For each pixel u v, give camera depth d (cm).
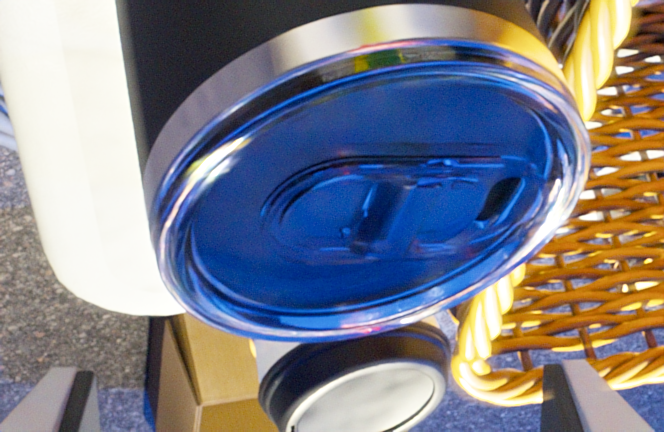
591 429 14.5
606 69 34.3
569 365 16.0
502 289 41.0
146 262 56.4
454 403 243.5
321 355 46.8
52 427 13.9
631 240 51.7
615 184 52.2
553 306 49.2
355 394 48.3
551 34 36.3
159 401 186.9
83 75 46.8
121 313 189.9
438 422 247.4
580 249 50.5
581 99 35.0
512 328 48.5
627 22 33.0
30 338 187.5
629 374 48.6
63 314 185.6
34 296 180.3
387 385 48.6
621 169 52.8
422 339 48.2
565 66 34.6
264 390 48.1
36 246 172.3
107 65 46.8
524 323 48.4
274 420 48.6
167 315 180.3
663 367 49.1
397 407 50.2
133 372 202.7
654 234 51.8
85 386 15.0
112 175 51.5
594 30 33.1
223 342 171.4
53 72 46.2
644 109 59.2
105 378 201.6
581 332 49.2
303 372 46.9
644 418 274.7
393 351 47.2
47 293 180.7
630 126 53.6
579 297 49.5
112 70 47.1
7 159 157.9
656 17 53.5
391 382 48.6
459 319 44.4
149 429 217.3
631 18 52.9
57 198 51.5
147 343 197.9
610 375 48.4
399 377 48.5
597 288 50.2
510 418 255.4
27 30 44.3
